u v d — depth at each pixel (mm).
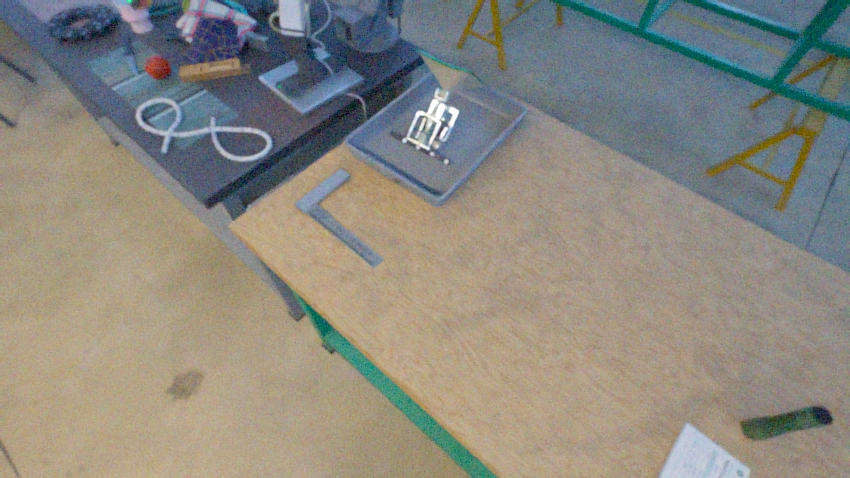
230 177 996
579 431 702
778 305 843
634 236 929
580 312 824
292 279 849
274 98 1160
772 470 677
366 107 1353
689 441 690
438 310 819
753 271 886
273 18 1360
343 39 1260
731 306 839
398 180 968
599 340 793
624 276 872
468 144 1074
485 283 855
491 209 961
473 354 772
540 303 833
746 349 789
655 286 860
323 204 958
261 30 1347
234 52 1239
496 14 2416
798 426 611
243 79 1204
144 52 1262
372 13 1206
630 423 711
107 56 1246
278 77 1185
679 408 727
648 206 978
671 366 768
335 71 1195
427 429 1318
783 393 746
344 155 1045
